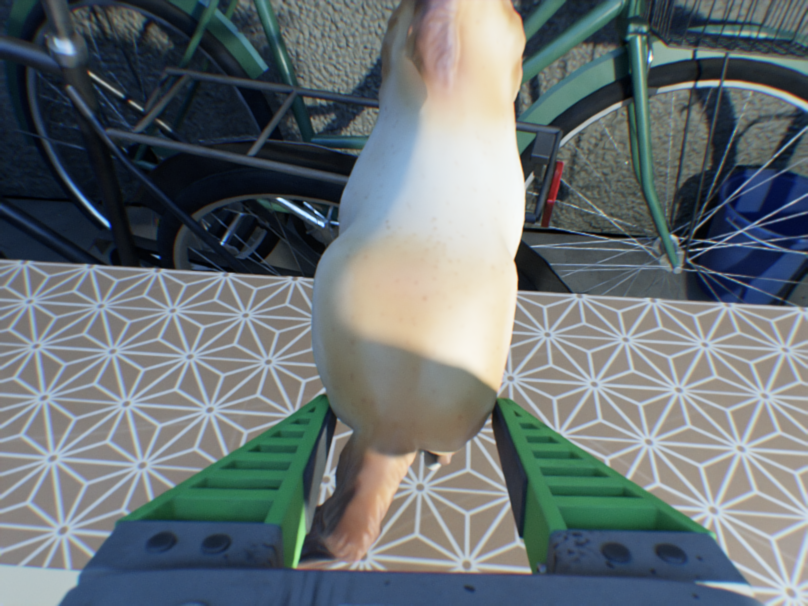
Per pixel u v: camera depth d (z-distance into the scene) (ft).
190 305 1.264
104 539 0.914
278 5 4.230
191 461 1.007
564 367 1.152
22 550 0.902
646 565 0.296
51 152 4.599
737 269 4.479
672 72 2.931
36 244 5.299
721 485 0.981
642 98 2.907
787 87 2.893
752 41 2.737
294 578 0.247
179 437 1.040
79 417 1.068
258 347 1.184
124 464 1.003
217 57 3.620
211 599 0.235
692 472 0.997
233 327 1.221
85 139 2.380
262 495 0.353
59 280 1.317
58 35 1.979
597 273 5.063
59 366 1.148
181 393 1.105
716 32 2.846
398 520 0.937
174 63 4.631
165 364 1.153
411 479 0.986
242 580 0.245
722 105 4.433
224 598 0.235
